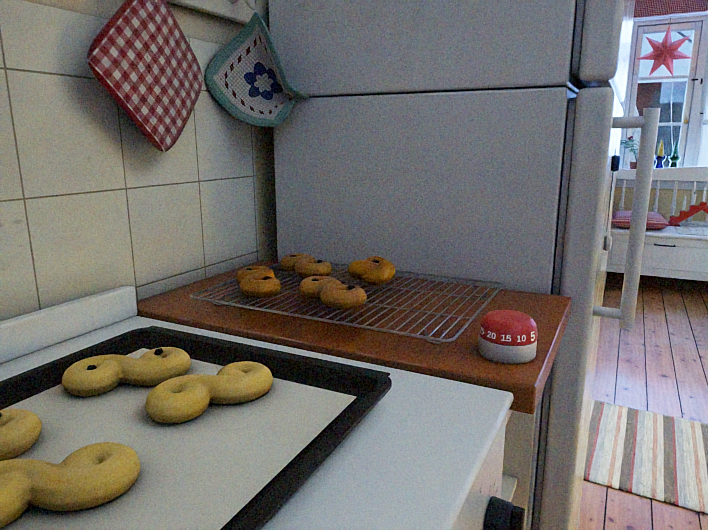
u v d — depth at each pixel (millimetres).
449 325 713
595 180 798
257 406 489
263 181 1097
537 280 867
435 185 912
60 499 343
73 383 501
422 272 956
